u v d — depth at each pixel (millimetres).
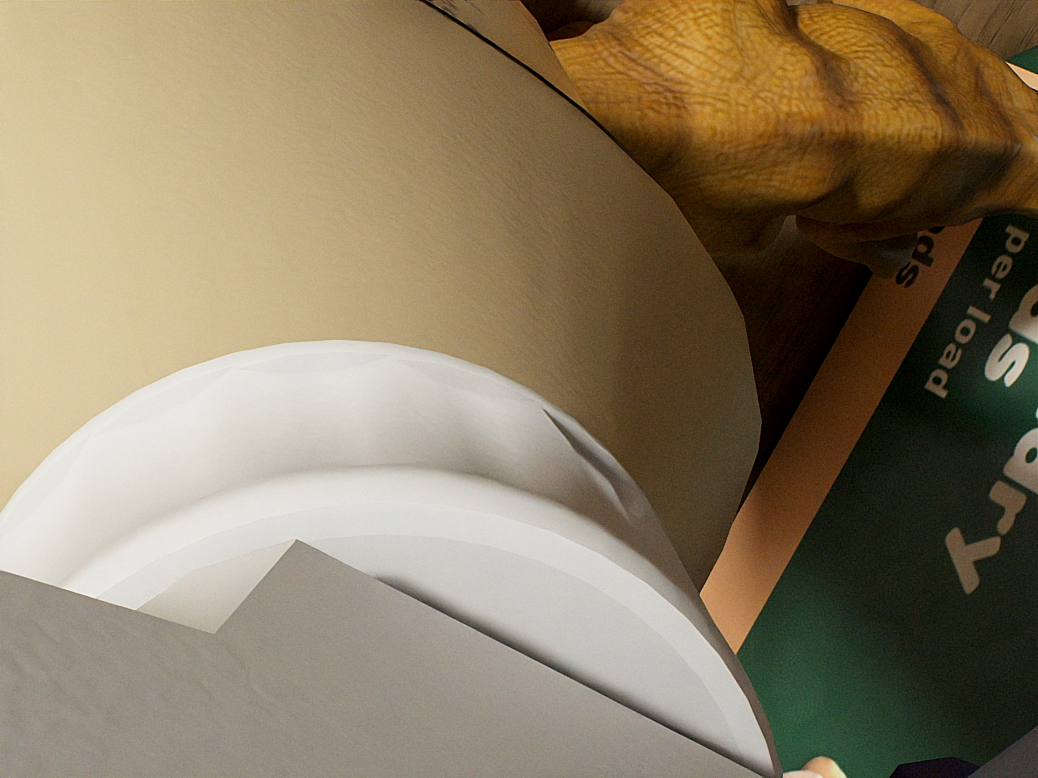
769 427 475
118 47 132
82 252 118
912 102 342
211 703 68
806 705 451
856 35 348
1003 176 361
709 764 88
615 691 93
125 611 70
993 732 420
